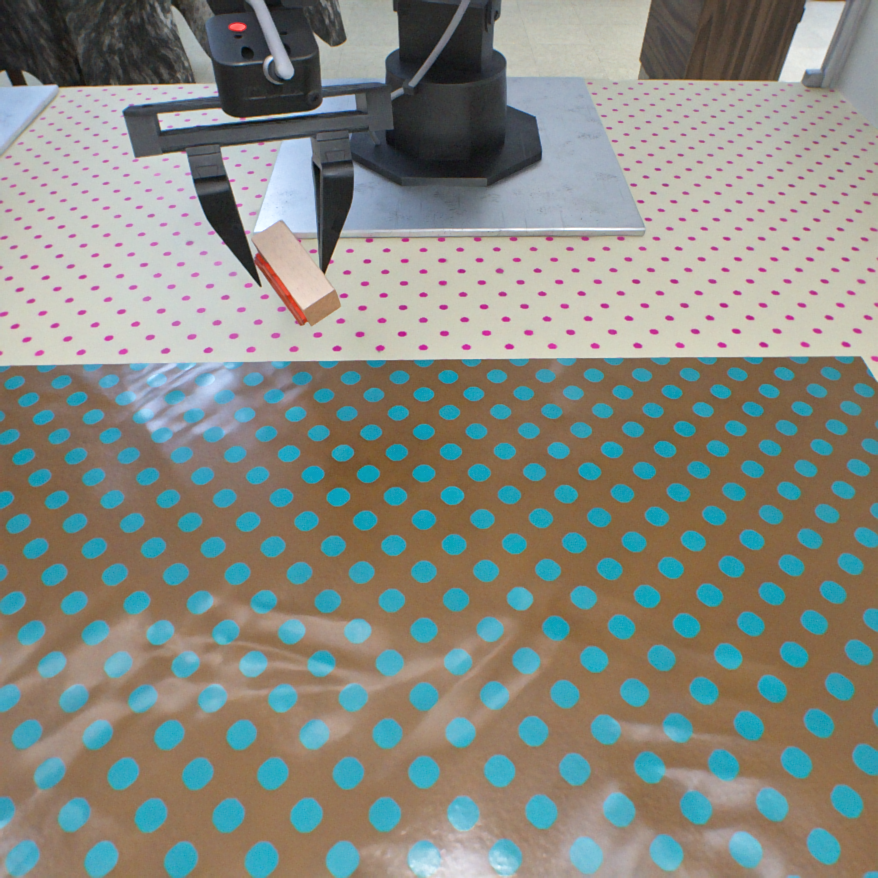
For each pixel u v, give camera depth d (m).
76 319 0.532
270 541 0.393
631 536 0.395
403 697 0.333
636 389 0.477
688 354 0.503
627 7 3.571
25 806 0.299
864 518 0.403
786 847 0.288
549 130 0.735
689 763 0.312
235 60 0.276
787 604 0.365
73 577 0.377
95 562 0.384
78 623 0.359
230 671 0.342
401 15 0.625
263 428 0.453
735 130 0.757
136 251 0.596
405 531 0.398
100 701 0.331
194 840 0.291
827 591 0.370
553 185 0.654
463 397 0.472
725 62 2.271
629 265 0.579
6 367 0.494
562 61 3.035
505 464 0.432
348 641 0.352
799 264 0.581
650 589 0.372
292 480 0.423
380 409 0.464
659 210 0.639
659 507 0.409
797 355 0.502
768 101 0.812
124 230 0.619
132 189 0.670
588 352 0.504
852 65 0.805
